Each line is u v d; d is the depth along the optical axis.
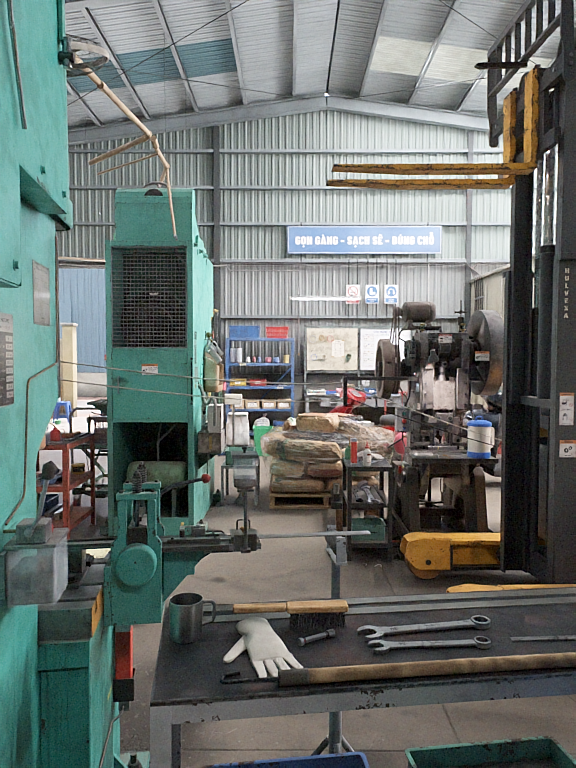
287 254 11.101
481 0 7.727
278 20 8.405
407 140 11.001
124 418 4.866
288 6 8.109
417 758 1.649
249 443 9.496
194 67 9.372
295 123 11.001
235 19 8.240
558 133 3.085
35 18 1.304
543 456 3.873
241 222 10.972
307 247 10.975
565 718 2.457
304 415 5.999
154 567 1.736
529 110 3.276
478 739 2.317
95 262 10.985
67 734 1.589
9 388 1.323
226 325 11.160
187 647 1.367
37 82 1.313
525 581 3.942
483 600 1.635
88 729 1.596
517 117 3.560
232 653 1.326
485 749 1.678
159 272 5.169
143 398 4.858
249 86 10.270
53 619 1.571
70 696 1.586
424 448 4.588
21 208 1.422
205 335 5.528
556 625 1.487
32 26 1.281
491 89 3.878
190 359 4.828
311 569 4.143
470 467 4.405
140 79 9.518
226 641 1.395
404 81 10.105
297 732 2.353
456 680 1.234
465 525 4.653
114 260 4.918
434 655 1.333
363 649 1.359
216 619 1.504
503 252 11.063
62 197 1.531
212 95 10.408
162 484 5.074
